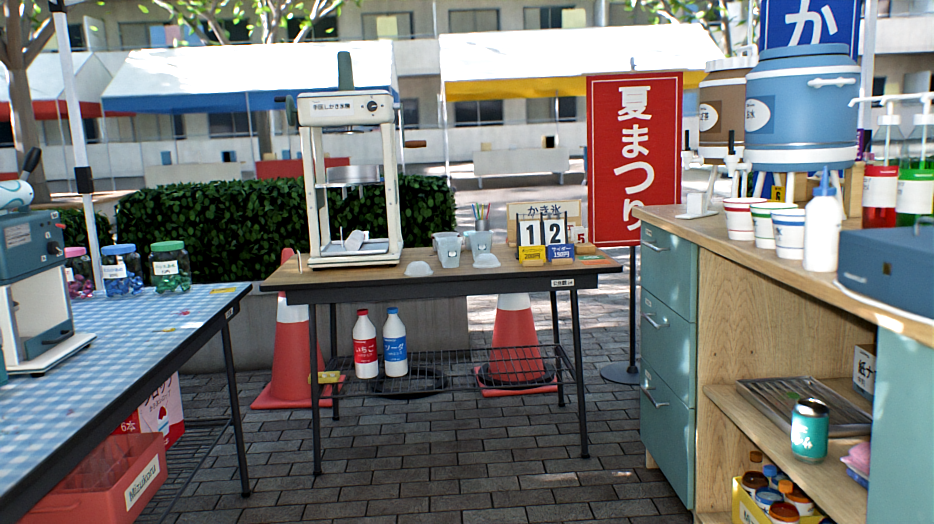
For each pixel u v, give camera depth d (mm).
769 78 1669
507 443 2668
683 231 1810
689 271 1854
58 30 2535
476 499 2278
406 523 2158
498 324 3213
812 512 1756
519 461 2525
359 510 2245
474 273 2336
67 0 2533
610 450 2574
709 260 1830
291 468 2555
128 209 3514
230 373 2253
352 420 2946
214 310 1998
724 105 1968
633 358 3305
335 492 2365
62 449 1150
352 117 2447
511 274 2326
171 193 3547
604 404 2991
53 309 1675
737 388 1827
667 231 1942
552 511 2187
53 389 1413
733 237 1592
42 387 1428
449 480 2408
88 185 2636
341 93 2436
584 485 2336
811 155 1647
